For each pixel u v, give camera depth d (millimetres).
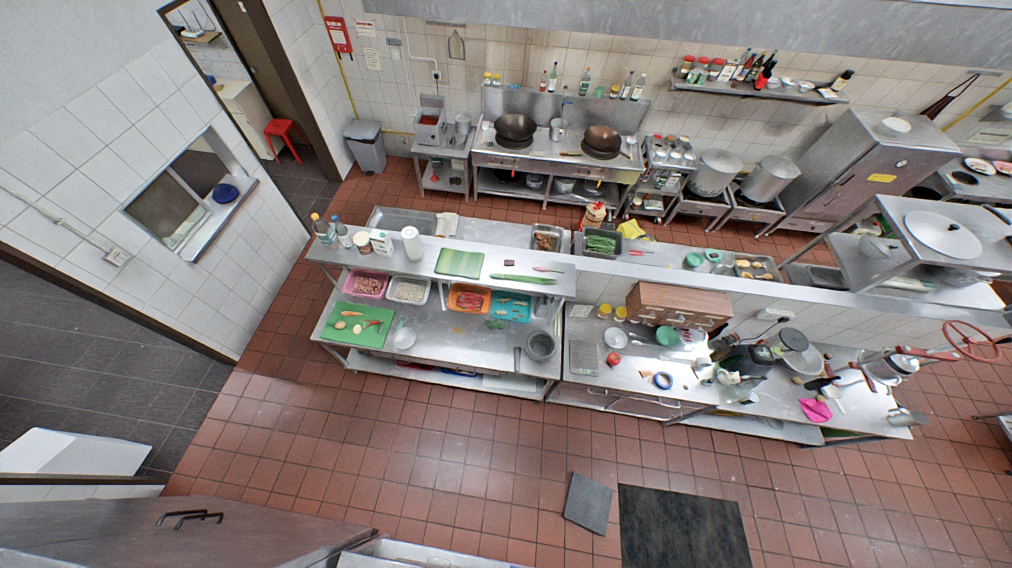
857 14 1945
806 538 2363
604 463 2591
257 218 2959
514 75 3444
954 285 2025
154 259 2156
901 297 1981
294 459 2560
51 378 2853
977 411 2870
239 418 2711
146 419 2692
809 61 2959
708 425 2572
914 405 2885
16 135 1504
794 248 3825
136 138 1963
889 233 3671
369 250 1988
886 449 2690
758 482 2544
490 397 2845
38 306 3220
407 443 2638
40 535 1035
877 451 2680
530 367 2134
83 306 3231
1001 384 3004
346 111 4104
